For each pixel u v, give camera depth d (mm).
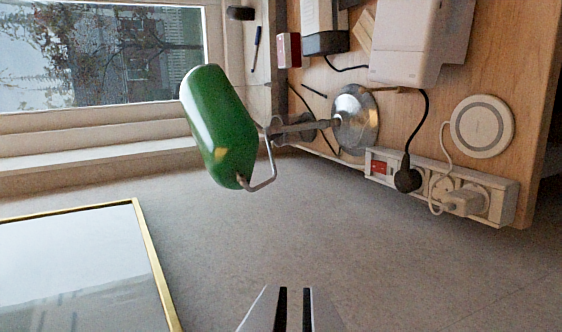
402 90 600
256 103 1057
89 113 964
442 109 556
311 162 954
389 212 618
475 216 491
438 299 387
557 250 477
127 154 861
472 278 422
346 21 717
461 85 520
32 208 694
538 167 455
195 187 785
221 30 1077
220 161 508
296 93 948
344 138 752
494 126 477
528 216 472
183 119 1056
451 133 538
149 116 1038
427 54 465
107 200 723
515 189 460
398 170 576
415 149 617
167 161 913
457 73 523
